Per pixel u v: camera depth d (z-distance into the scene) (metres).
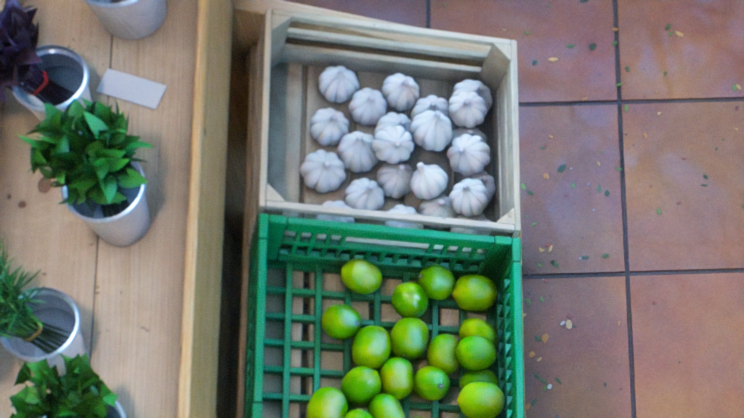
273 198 2.254
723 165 3.225
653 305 3.120
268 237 2.278
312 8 2.426
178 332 2.082
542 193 3.189
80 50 2.211
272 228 2.256
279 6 2.405
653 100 3.270
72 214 2.130
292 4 2.415
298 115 2.432
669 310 3.118
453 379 2.361
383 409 2.271
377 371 2.330
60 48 2.106
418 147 2.471
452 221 2.320
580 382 3.063
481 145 2.427
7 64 2.028
